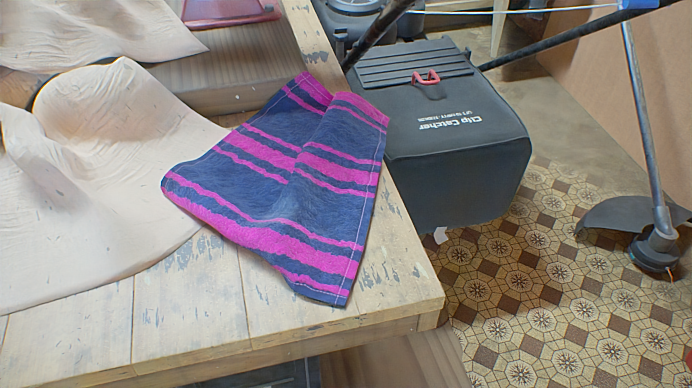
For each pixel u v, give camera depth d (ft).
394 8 1.892
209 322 1.328
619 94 5.621
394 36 4.893
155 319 1.334
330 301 1.357
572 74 6.315
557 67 6.572
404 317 1.417
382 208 1.611
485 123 3.671
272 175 1.692
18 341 1.289
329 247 1.467
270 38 2.087
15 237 1.513
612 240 4.770
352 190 1.643
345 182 1.668
